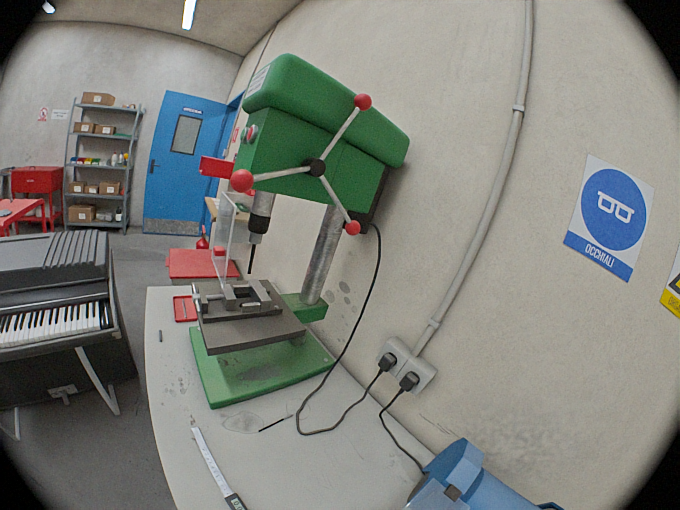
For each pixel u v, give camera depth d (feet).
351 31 2.075
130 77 4.645
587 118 0.570
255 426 1.192
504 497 0.430
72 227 5.219
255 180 0.823
